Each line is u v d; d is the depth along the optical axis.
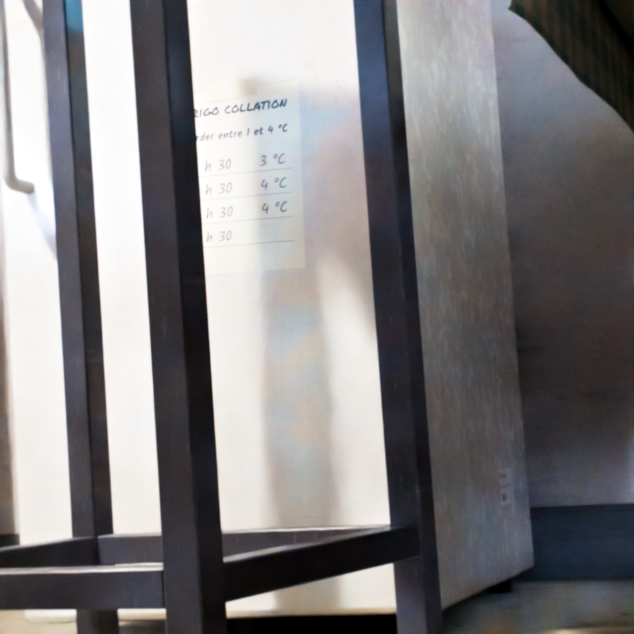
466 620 1.680
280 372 1.581
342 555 1.177
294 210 1.584
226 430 1.600
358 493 1.543
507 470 1.877
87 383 1.489
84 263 1.504
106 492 1.498
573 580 2.029
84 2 1.688
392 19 1.351
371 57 1.340
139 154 1.040
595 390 2.037
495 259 1.923
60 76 1.519
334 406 1.557
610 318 2.035
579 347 2.048
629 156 2.037
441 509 1.587
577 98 2.066
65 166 1.511
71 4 1.529
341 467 1.551
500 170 1.996
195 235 1.038
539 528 2.051
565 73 2.074
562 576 2.034
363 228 1.556
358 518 1.542
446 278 1.692
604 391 2.032
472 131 1.870
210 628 1.007
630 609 1.683
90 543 1.471
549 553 2.045
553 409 2.056
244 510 1.587
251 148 1.605
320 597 1.552
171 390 1.019
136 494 1.634
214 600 1.014
